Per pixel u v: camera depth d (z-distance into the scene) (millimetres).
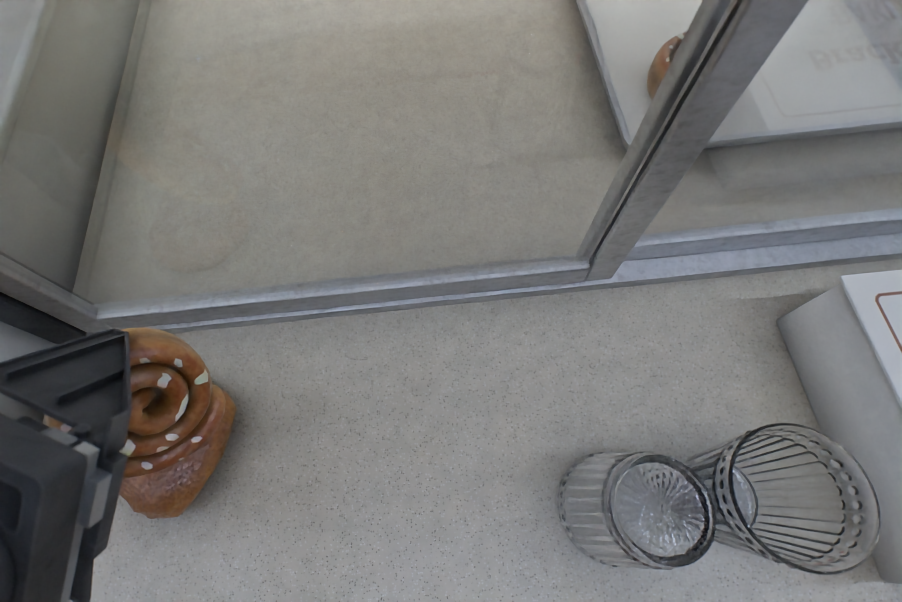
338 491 367
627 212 314
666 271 415
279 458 379
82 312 378
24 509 162
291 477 373
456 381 397
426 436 381
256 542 356
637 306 416
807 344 373
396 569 345
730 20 193
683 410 380
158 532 362
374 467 373
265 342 419
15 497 174
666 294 419
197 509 367
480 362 403
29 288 333
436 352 408
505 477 366
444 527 354
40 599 181
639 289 422
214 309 394
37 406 195
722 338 401
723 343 400
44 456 168
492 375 398
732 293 417
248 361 413
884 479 319
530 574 340
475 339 411
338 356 411
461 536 351
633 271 416
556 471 366
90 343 247
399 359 407
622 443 372
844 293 335
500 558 345
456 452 375
